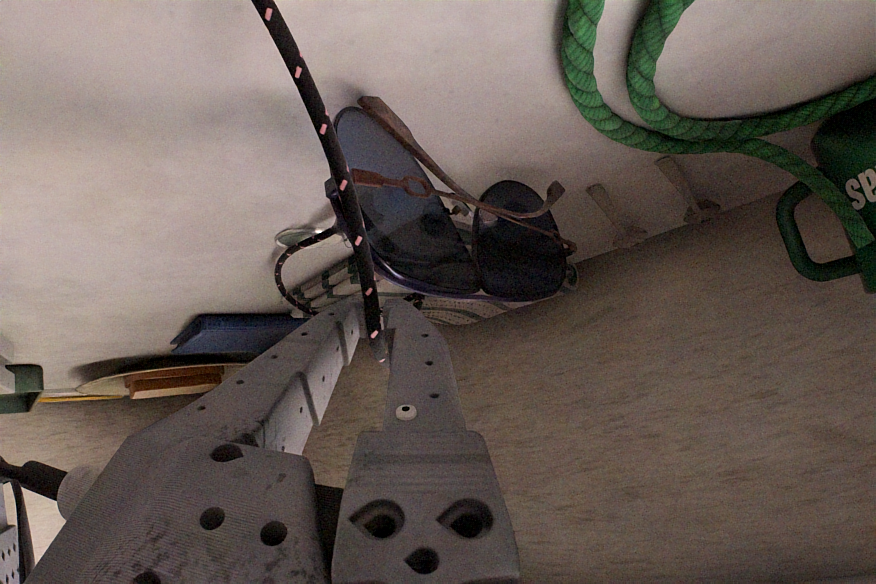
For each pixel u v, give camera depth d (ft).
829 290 0.925
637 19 0.368
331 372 0.344
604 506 1.260
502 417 1.493
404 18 0.333
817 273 0.705
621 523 1.223
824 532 0.884
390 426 0.249
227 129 0.420
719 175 0.813
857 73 0.479
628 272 1.259
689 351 1.144
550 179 0.711
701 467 1.100
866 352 0.864
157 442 0.210
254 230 0.670
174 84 0.338
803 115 0.549
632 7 0.352
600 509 1.267
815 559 0.888
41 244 0.520
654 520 1.165
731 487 1.045
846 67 0.464
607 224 1.012
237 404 0.261
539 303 1.431
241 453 0.191
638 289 1.240
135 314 0.930
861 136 0.545
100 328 0.968
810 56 0.438
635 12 0.358
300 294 0.986
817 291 0.944
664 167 0.715
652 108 0.479
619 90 0.486
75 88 0.301
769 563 0.958
